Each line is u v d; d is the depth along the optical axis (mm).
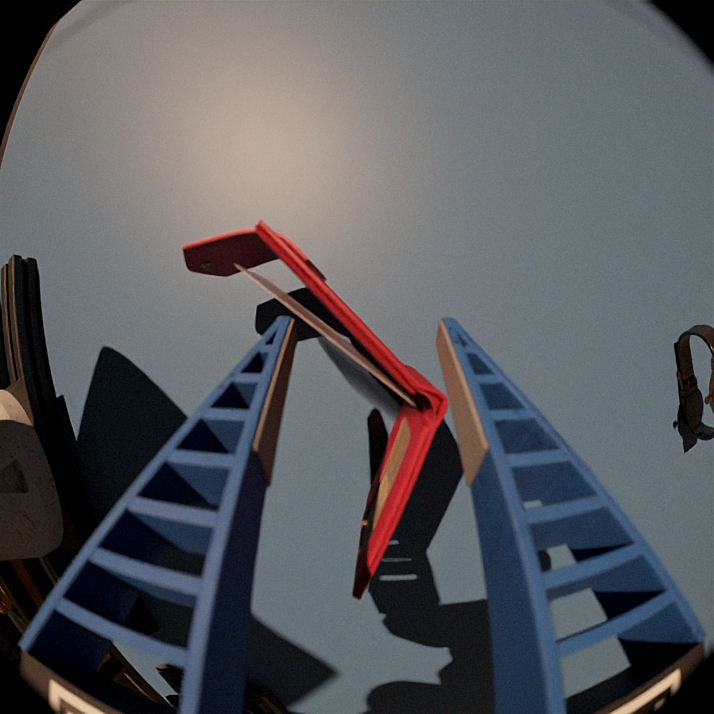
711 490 169
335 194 185
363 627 197
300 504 195
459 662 193
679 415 172
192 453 64
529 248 177
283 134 185
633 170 166
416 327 185
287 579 199
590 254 174
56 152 202
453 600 191
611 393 177
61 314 205
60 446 202
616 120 164
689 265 165
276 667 206
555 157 172
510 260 179
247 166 188
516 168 175
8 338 180
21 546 132
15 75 454
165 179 192
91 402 205
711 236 160
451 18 169
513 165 175
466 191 179
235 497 56
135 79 192
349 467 191
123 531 50
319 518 194
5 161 212
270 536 198
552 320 178
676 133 156
